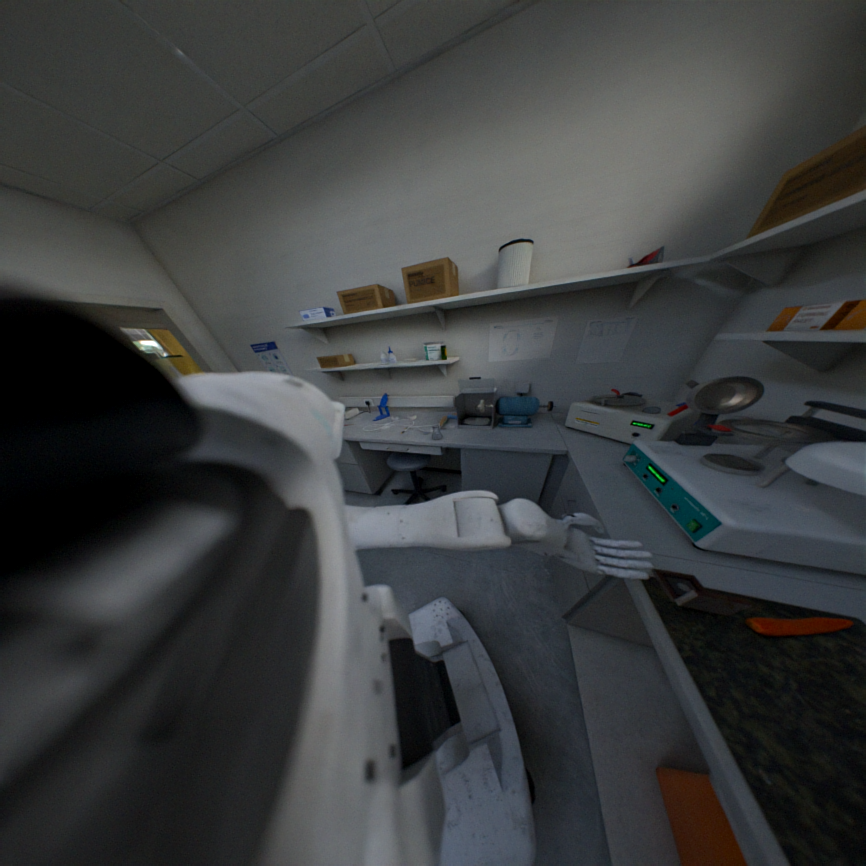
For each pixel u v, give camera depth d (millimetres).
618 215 869
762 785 251
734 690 316
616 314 1065
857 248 613
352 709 84
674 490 583
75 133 892
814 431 490
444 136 863
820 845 221
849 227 591
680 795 506
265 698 51
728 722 292
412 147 904
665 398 1241
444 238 1061
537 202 906
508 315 1193
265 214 1205
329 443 133
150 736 54
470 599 1111
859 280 603
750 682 322
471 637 766
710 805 436
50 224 1211
